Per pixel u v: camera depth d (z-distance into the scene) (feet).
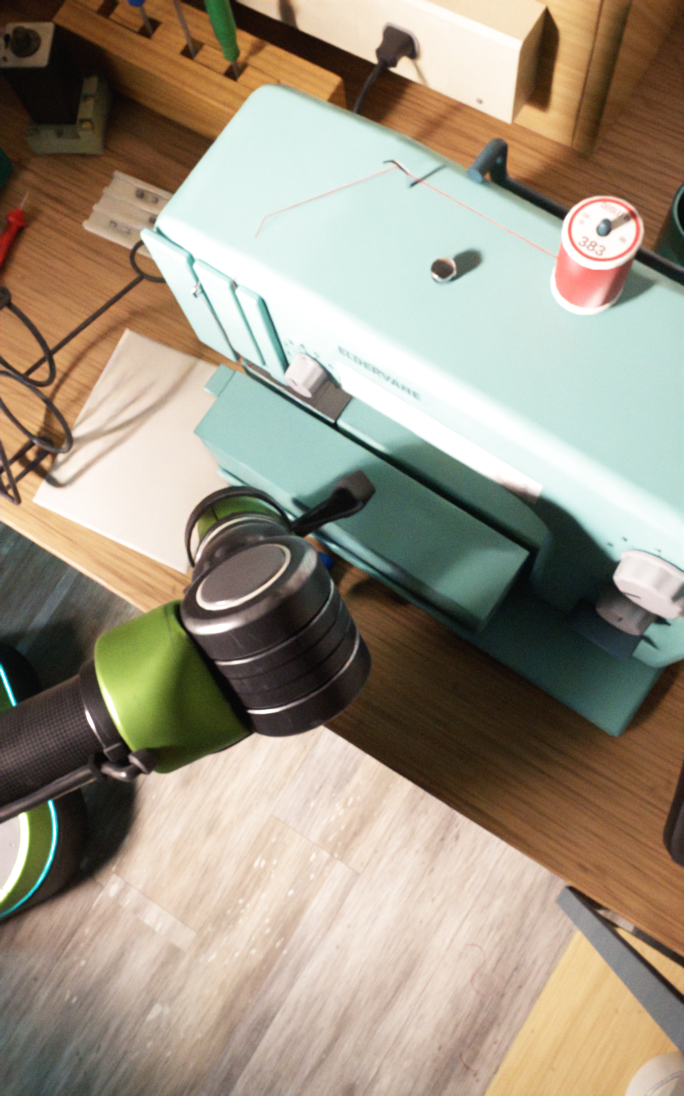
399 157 1.463
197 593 1.394
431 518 2.035
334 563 2.305
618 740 2.167
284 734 1.391
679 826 1.998
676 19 2.513
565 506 1.488
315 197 1.451
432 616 2.242
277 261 1.457
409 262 1.425
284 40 2.694
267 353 1.712
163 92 2.560
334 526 2.080
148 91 2.607
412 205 1.444
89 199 2.663
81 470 2.482
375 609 2.305
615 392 1.349
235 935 4.951
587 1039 4.162
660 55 2.531
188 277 1.598
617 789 2.144
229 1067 4.815
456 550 2.013
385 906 4.887
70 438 2.342
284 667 1.324
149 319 2.556
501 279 1.403
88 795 5.211
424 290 1.413
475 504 2.029
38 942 5.073
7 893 4.313
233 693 1.385
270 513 1.765
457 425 1.467
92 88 2.608
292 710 1.361
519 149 2.524
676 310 1.364
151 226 2.599
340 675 1.371
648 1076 3.927
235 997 4.885
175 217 1.533
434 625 2.278
